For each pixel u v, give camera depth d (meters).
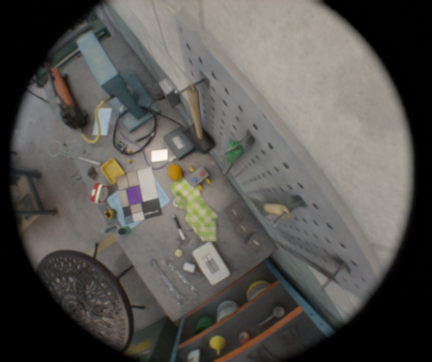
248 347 0.816
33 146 1.910
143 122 1.015
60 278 1.021
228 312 1.352
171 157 1.001
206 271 0.873
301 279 0.884
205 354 1.110
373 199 0.166
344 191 0.204
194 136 0.587
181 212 0.956
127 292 1.674
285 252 0.823
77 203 1.809
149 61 0.853
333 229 0.247
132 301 1.660
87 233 1.762
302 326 0.822
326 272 0.281
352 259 0.241
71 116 0.924
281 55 0.164
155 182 0.977
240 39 0.199
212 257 0.883
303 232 0.374
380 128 0.119
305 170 0.225
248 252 0.924
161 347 1.226
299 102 0.185
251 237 0.930
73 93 1.069
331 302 0.583
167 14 0.318
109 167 0.989
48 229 1.763
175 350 1.109
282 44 0.154
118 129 1.027
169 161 0.966
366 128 0.131
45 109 1.983
